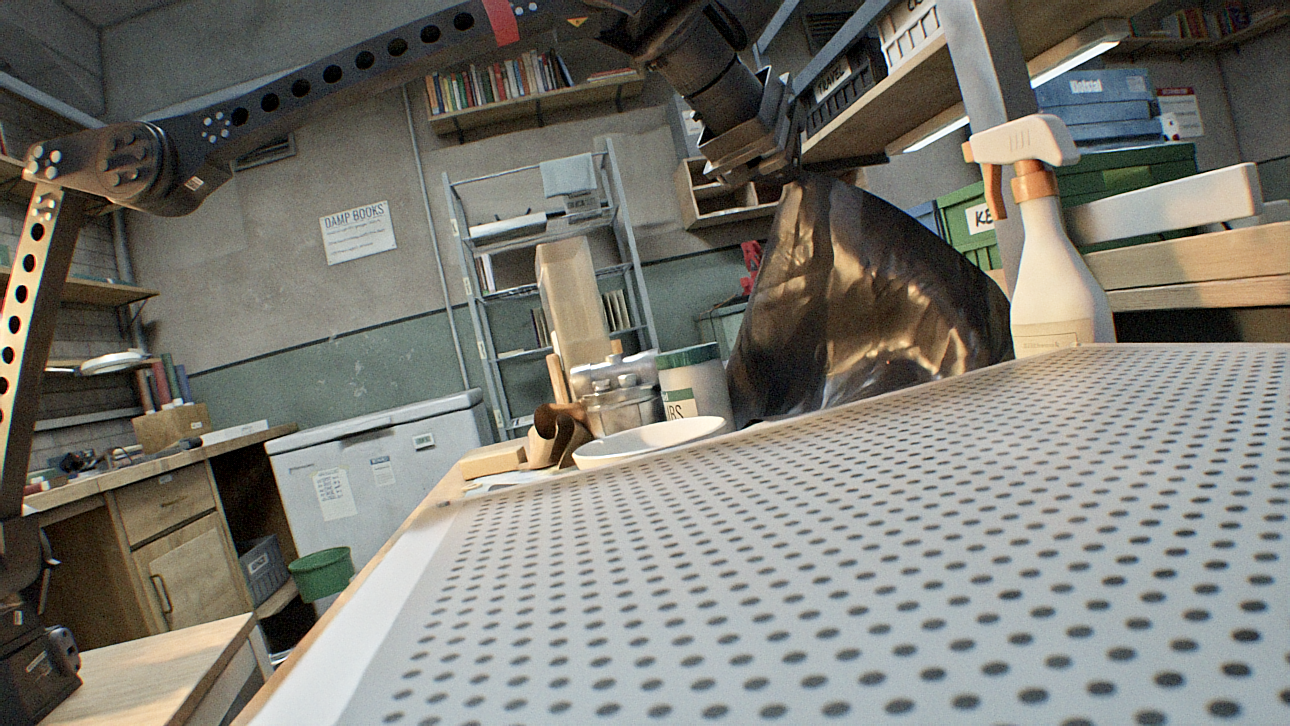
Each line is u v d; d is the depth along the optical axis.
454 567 0.226
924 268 0.542
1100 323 0.412
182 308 3.059
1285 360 0.220
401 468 2.664
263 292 3.113
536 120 3.227
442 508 0.353
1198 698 0.073
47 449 2.170
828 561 0.160
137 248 3.001
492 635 0.160
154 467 1.867
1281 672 0.070
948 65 1.049
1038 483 0.173
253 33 2.996
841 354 0.610
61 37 2.531
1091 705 0.080
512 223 2.888
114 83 2.907
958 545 0.149
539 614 0.168
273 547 2.900
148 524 1.817
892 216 0.561
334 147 3.106
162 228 3.013
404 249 3.193
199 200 0.490
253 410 3.147
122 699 0.495
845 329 0.597
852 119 1.333
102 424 2.559
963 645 0.107
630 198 3.316
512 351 2.963
